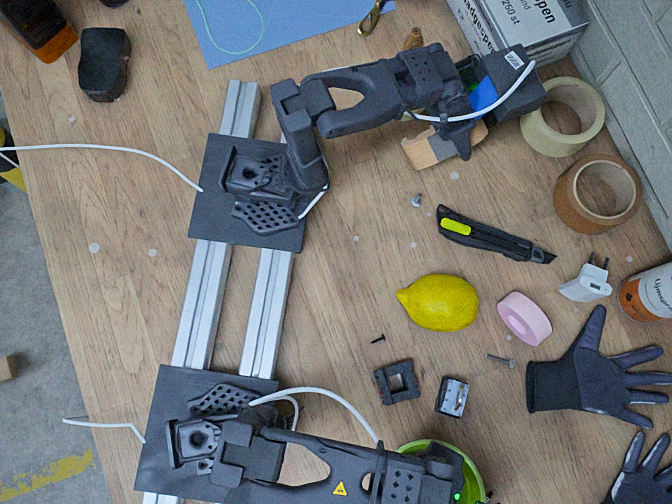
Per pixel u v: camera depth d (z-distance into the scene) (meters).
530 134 0.818
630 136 0.803
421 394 0.756
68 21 0.875
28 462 1.563
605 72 0.806
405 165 0.828
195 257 0.753
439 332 0.774
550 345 0.772
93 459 1.566
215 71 0.858
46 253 0.794
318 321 0.776
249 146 0.782
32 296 1.664
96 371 0.759
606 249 0.802
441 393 0.737
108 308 0.778
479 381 0.760
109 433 0.742
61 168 0.822
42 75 0.854
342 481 0.458
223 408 0.690
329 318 0.777
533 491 0.731
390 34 0.874
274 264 0.759
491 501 0.728
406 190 0.819
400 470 0.453
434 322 0.719
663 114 0.726
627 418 0.736
